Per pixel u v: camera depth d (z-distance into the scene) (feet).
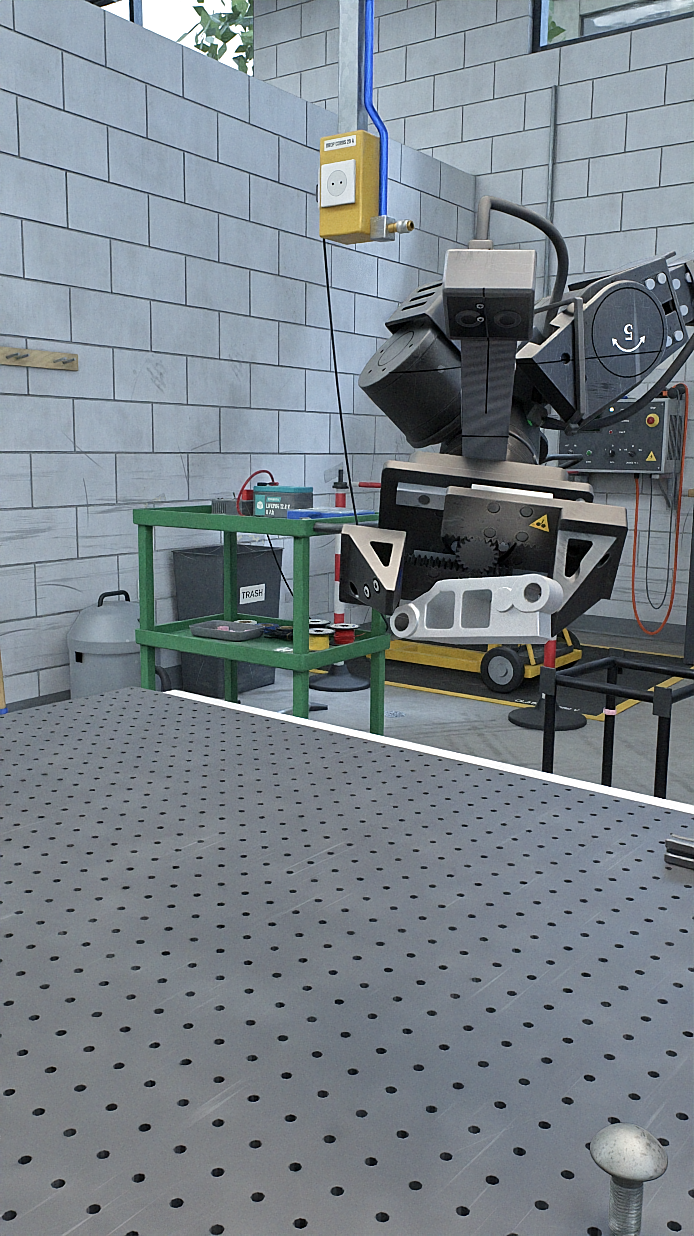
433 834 2.944
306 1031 1.945
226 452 15.061
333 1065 1.840
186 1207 1.495
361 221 7.029
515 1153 1.633
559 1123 1.691
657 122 17.874
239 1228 1.456
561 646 15.799
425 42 20.201
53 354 12.377
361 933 2.339
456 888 2.585
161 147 13.467
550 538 1.686
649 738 12.468
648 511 18.788
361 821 3.048
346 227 7.091
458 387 1.831
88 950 2.245
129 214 13.149
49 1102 1.728
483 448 1.768
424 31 20.185
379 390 1.841
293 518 9.131
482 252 1.570
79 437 12.864
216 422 14.816
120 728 3.998
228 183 14.525
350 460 17.557
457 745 12.062
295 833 2.937
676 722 13.222
